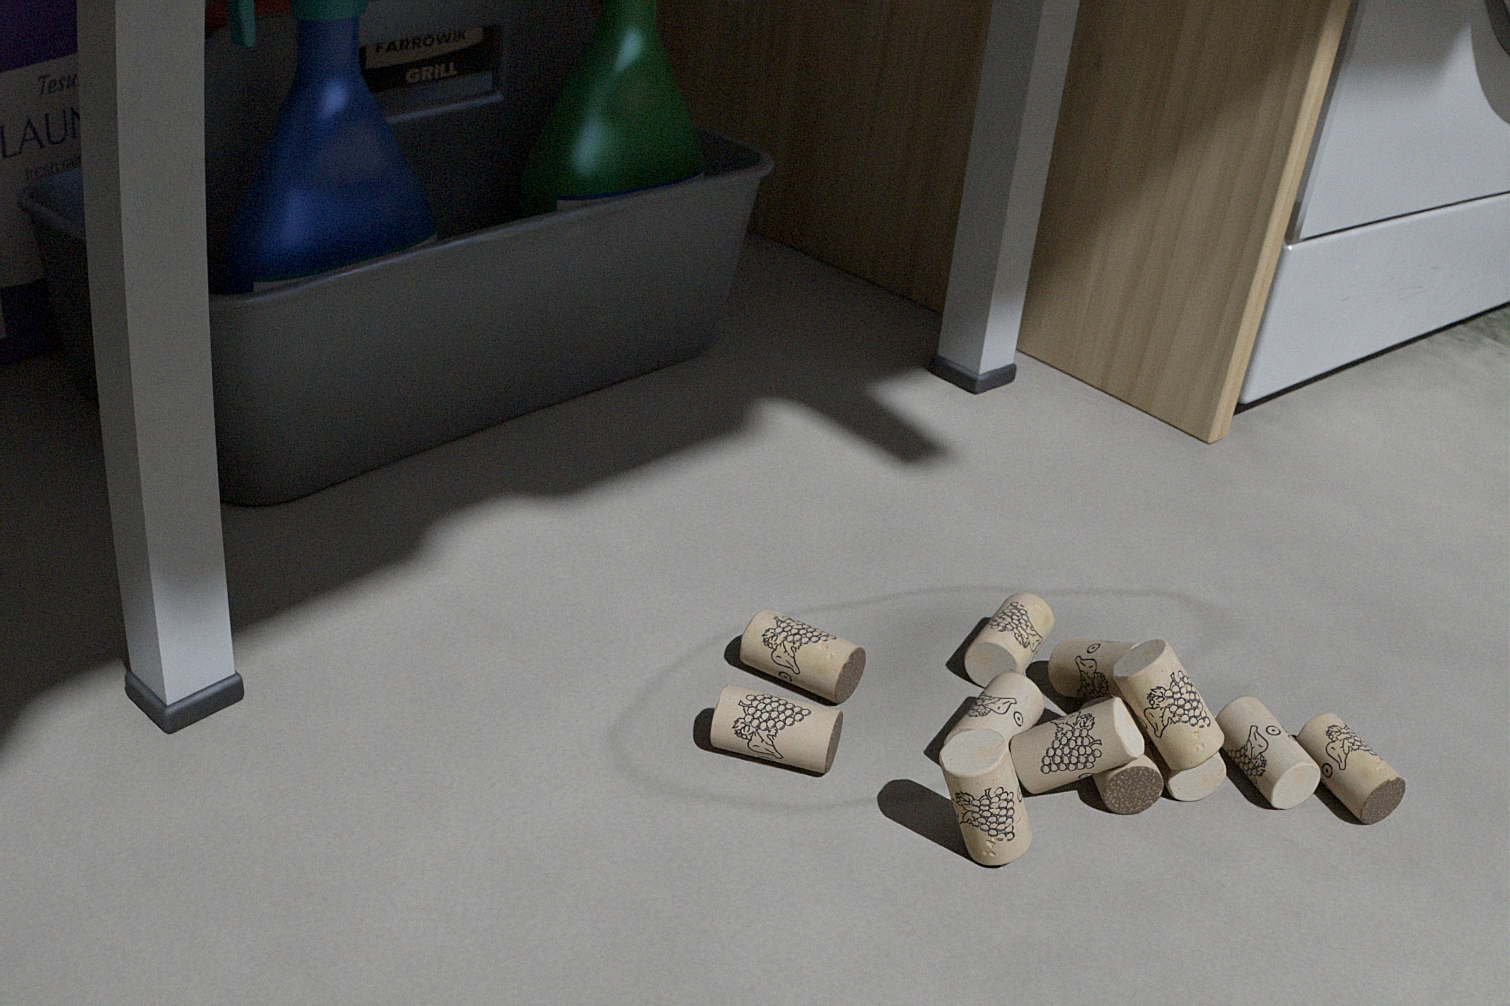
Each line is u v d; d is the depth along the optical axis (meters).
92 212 0.422
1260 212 0.749
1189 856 0.592
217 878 0.503
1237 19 0.697
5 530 0.624
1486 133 0.885
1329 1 0.663
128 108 0.389
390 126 0.678
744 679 0.622
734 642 0.639
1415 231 0.895
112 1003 0.459
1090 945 0.550
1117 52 0.747
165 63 0.389
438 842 0.532
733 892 0.538
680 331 0.792
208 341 0.465
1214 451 0.840
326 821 0.530
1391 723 0.681
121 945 0.475
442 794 0.548
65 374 0.729
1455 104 0.828
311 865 0.514
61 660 0.568
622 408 0.768
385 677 0.589
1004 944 0.543
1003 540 0.731
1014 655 0.628
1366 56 0.717
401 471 0.697
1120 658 0.580
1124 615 0.702
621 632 0.632
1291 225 0.777
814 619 0.659
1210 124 0.739
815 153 0.904
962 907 0.552
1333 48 0.688
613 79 0.684
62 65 0.644
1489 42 0.813
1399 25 0.722
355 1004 0.477
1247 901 0.580
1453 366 1.015
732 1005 0.503
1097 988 0.536
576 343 0.739
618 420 0.758
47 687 0.555
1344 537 0.797
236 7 0.522
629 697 0.603
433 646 0.607
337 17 0.551
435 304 0.651
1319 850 0.609
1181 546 0.757
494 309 0.681
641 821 0.555
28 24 0.613
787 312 0.882
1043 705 0.618
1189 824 0.606
